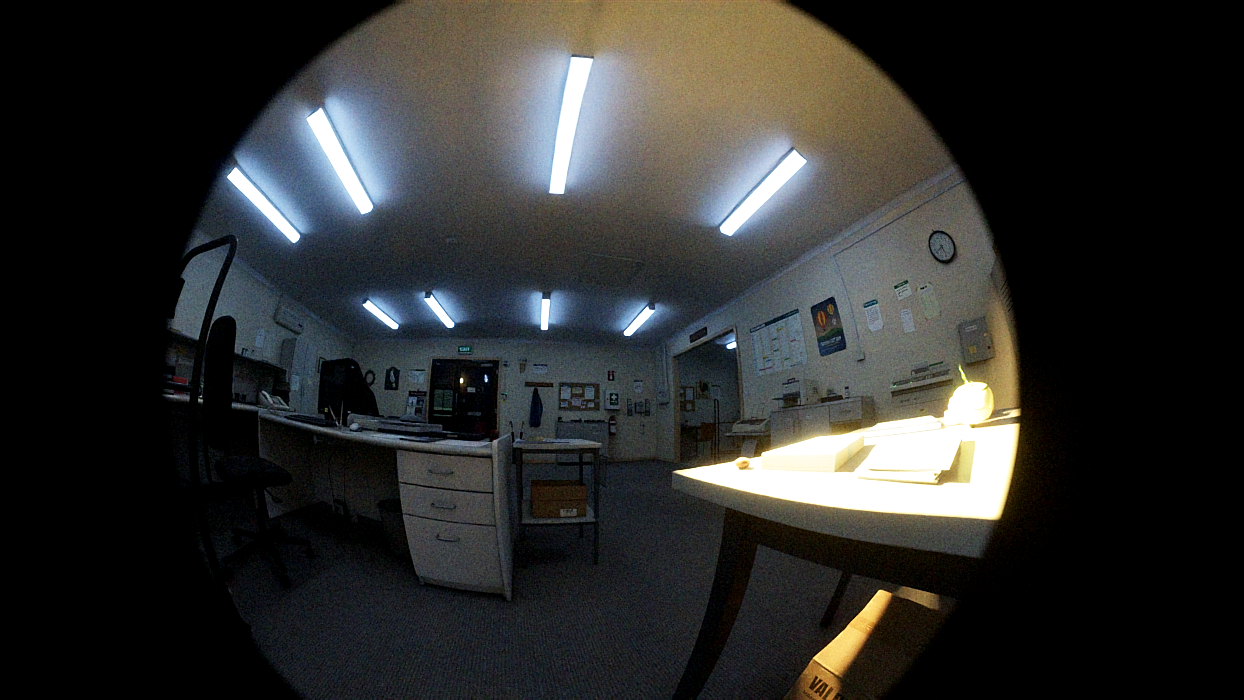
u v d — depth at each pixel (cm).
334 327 388.6
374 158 90.5
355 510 121.8
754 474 26.4
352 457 128.6
